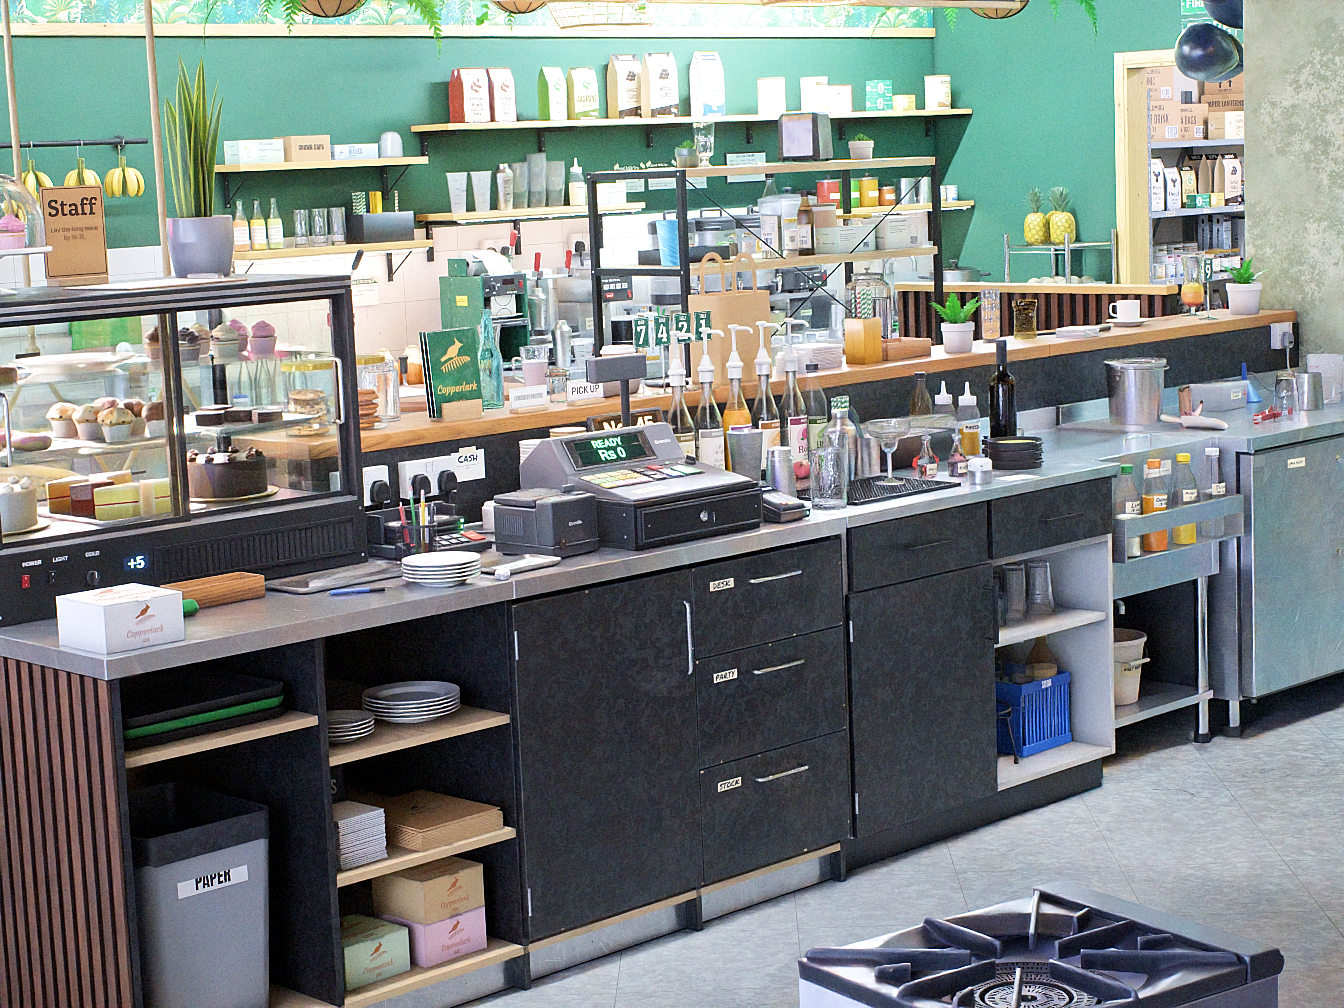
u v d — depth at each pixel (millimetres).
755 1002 5218
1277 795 6662
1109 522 6661
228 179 9772
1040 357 7542
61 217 5442
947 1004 3522
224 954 4886
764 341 6783
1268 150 8509
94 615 4601
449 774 5447
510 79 10503
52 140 9249
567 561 5427
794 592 5822
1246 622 7194
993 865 6130
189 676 5091
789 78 11951
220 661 5152
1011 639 6449
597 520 5605
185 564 5195
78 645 4658
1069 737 6838
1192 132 13788
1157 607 7411
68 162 9302
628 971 5450
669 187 11452
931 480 6414
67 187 5446
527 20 10794
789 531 5789
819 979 3684
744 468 6208
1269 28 8446
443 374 6038
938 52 12644
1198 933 3725
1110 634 6732
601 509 5591
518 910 5332
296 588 5142
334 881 4973
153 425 5292
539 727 5299
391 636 5537
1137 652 7096
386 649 5556
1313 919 5609
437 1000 5229
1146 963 3646
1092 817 6524
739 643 5706
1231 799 6642
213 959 4869
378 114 10277
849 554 5964
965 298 9202
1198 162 14043
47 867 4827
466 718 5245
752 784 5771
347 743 5064
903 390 7106
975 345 7621
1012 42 12298
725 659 5678
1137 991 3566
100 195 5498
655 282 11121
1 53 9080
